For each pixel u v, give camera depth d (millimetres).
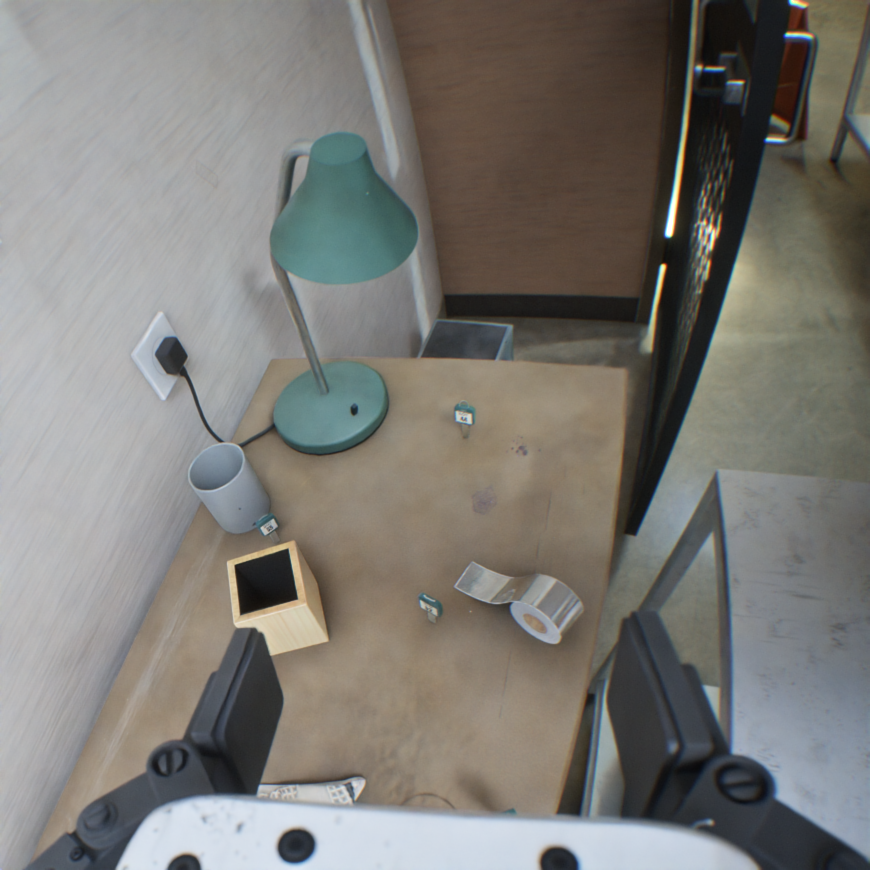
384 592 598
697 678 89
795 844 59
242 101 685
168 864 82
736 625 421
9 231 468
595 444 544
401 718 529
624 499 1296
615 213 1223
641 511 1103
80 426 606
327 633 609
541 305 1630
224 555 728
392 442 680
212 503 678
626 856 56
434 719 512
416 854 69
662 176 1050
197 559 747
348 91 939
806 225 1260
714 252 573
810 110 1394
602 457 534
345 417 699
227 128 675
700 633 1071
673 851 54
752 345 1244
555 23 878
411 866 67
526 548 538
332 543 658
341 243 391
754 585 424
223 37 616
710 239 662
